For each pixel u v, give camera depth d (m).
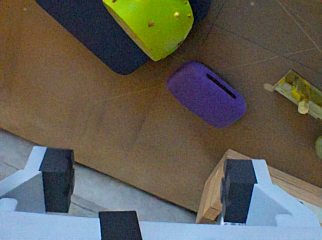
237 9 0.378
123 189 0.561
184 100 0.429
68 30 0.407
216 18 0.388
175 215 0.561
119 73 0.426
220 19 0.388
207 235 0.126
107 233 0.122
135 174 0.541
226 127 0.463
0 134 0.551
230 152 0.477
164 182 0.539
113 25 0.393
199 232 0.128
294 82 0.408
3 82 0.494
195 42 0.408
